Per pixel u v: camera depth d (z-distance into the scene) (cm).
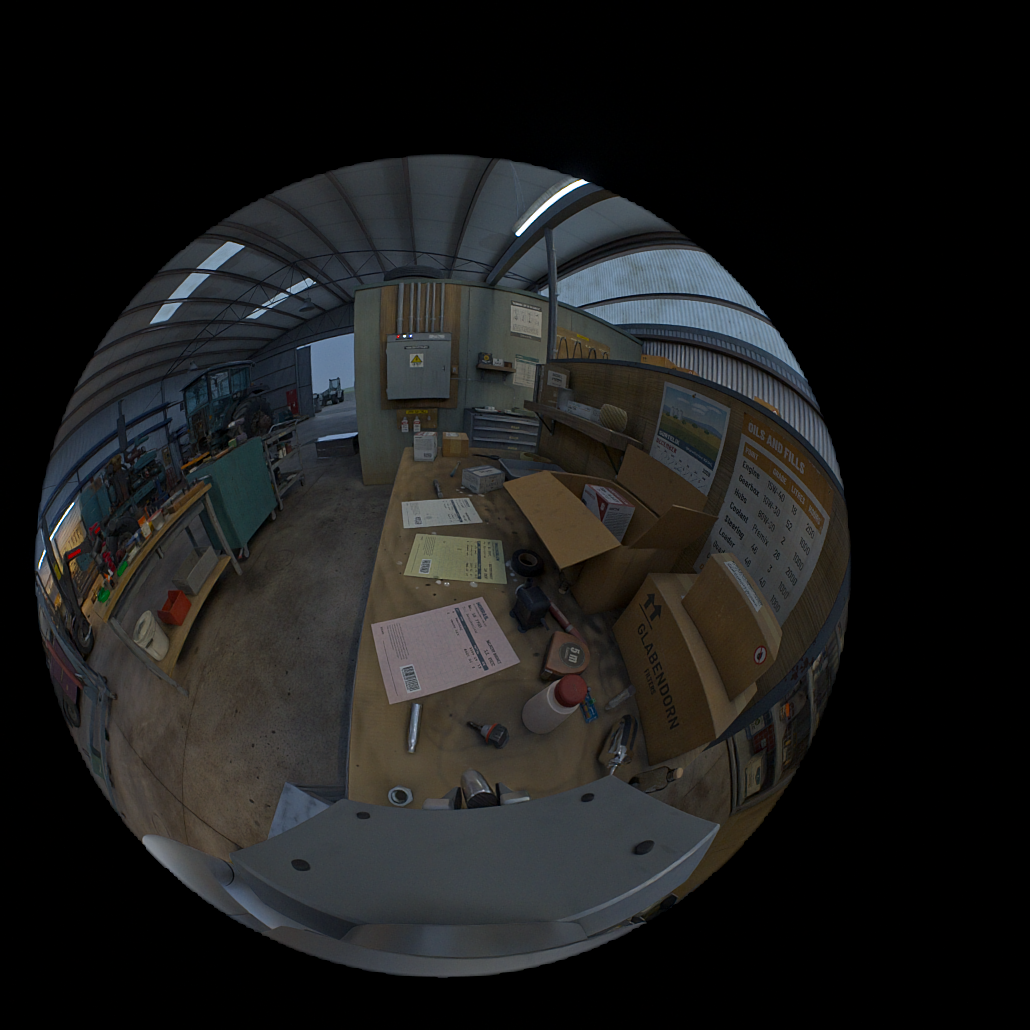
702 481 31.1
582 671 31.6
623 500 49.6
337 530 215.6
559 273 197.0
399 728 28.7
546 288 276.2
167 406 316.7
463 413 239.0
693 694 16.5
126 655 66.8
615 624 39.5
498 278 108.3
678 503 35.4
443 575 51.2
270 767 69.3
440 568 52.8
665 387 32.5
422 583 49.5
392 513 69.5
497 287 128.4
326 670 117.5
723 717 10.3
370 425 240.5
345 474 322.5
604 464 71.7
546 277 244.4
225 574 166.8
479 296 140.0
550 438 109.6
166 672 67.9
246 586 158.3
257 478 183.9
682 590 27.7
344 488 285.3
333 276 328.4
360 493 272.8
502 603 46.1
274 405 935.9
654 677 25.8
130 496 141.2
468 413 212.1
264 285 186.6
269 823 43.4
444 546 58.4
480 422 205.9
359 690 32.6
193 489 100.4
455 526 65.0
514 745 26.7
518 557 53.2
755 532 16.7
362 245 166.8
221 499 137.9
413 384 199.3
